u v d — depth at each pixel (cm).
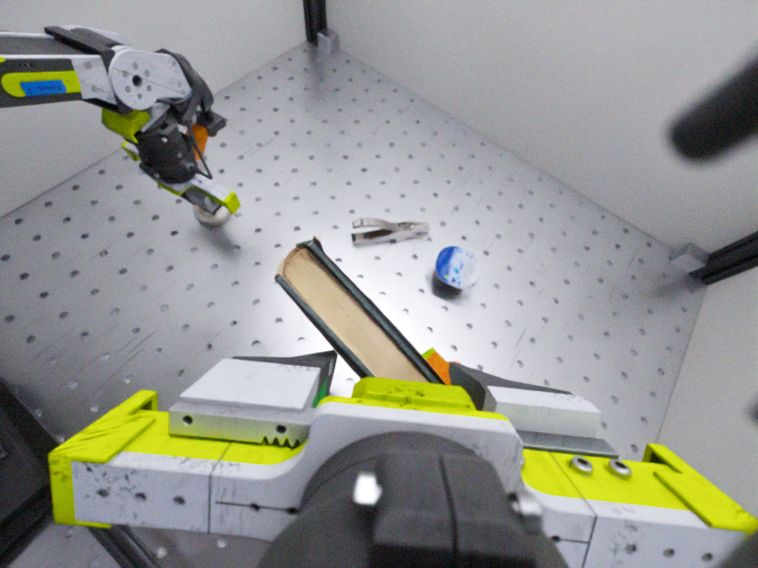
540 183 72.0
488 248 63.5
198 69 67.2
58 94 28.5
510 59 61.7
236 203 49.1
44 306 50.8
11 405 42.8
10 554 38.9
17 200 56.4
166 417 10.4
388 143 72.4
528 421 11.5
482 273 61.0
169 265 55.6
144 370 48.4
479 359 54.2
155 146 40.5
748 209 55.5
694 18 44.6
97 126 59.1
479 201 68.2
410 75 77.2
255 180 64.7
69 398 46.0
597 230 68.1
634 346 57.9
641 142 58.1
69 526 40.8
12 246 54.2
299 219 61.9
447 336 55.3
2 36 28.1
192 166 44.0
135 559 38.2
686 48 46.9
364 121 74.5
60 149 56.8
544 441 11.1
